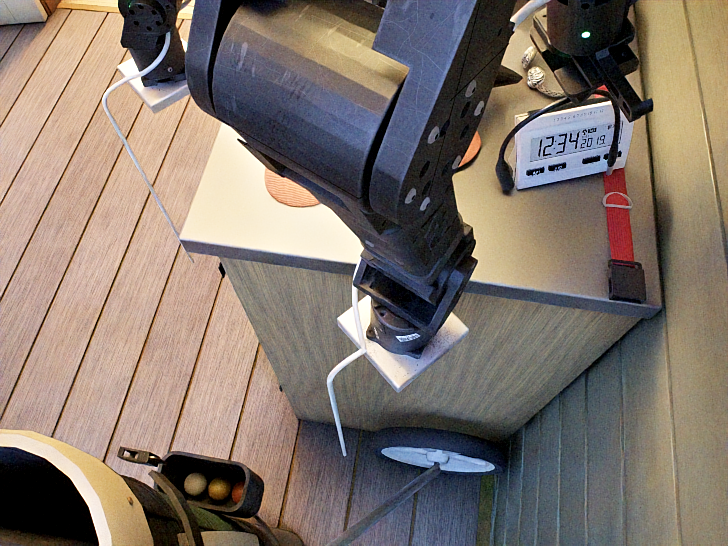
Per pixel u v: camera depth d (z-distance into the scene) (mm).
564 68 456
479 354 771
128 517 448
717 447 435
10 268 1537
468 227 399
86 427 1337
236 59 169
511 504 1088
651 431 552
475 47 150
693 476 462
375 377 943
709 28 544
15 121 1786
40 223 1604
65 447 452
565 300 570
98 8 2033
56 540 529
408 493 1046
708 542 425
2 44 1955
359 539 1224
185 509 563
